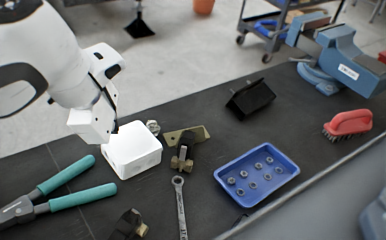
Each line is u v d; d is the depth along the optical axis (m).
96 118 0.553
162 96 2.430
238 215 0.701
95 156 0.773
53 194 0.685
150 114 0.905
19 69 0.408
